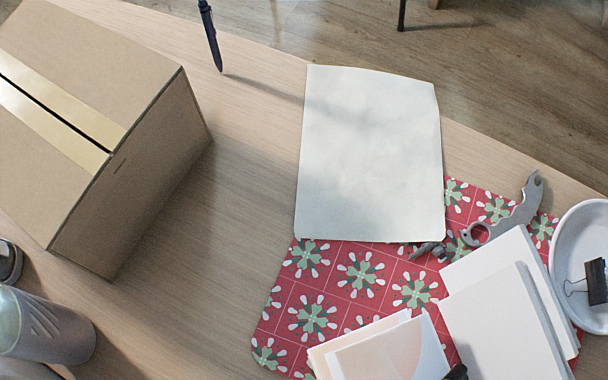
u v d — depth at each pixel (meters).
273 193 0.538
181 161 0.517
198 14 1.737
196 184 0.542
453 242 0.515
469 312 0.457
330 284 0.502
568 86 1.635
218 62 0.560
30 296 0.376
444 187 0.536
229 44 0.606
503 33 1.710
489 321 0.439
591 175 1.515
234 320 0.493
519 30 1.718
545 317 0.408
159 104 0.419
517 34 1.711
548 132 1.568
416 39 1.690
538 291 0.418
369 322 0.488
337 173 0.540
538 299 0.412
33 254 0.514
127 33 0.617
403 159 0.546
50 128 0.400
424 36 1.695
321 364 0.437
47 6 0.455
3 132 0.401
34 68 0.425
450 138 0.560
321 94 0.577
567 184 0.541
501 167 0.548
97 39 0.433
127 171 0.428
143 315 0.493
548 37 1.713
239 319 0.493
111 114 0.404
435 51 1.673
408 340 0.417
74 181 0.383
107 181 0.405
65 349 0.413
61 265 0.510
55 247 0.374
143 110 0.404
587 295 0.484
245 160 0.551
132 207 0.469
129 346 0.481
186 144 0.508
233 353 0.481
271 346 0.481
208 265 0.512
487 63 1.659
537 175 0.545
